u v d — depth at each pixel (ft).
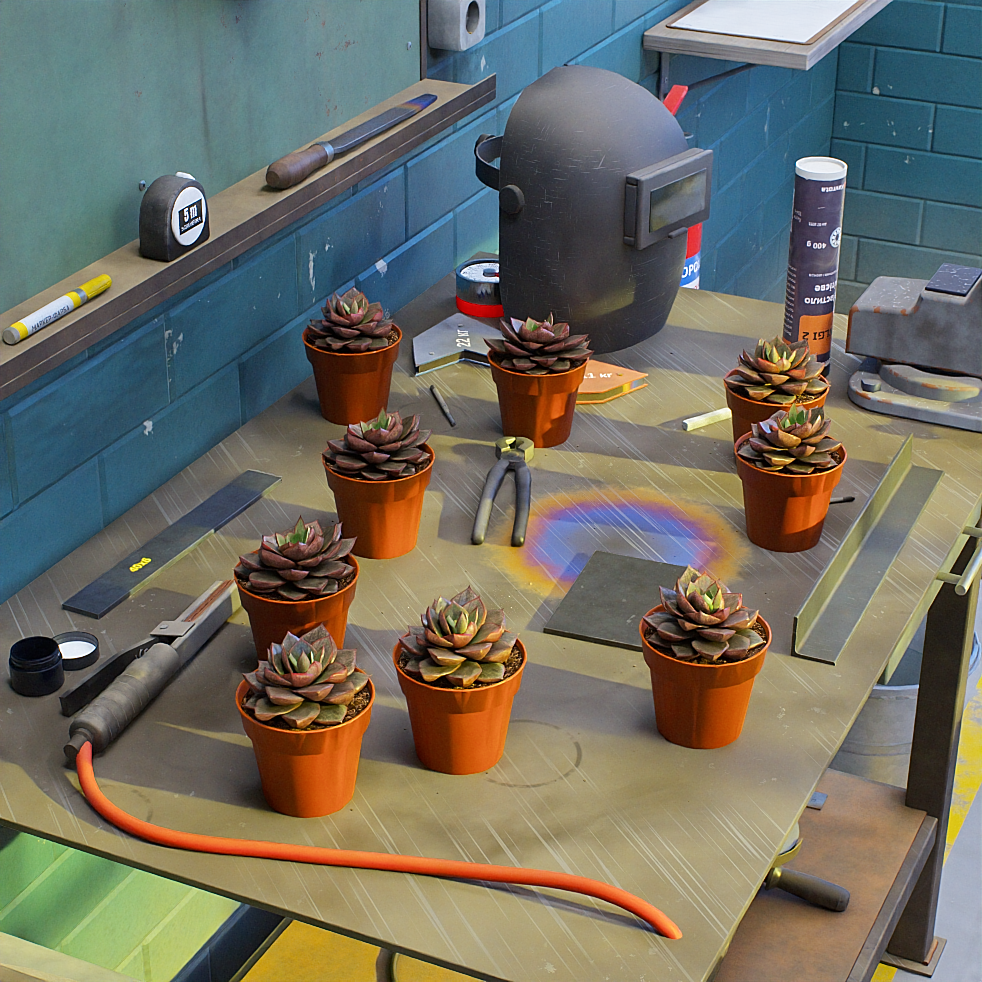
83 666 5.773
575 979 4.643
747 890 4.928
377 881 4.948
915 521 6.563
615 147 7.399
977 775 10.166
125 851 5.045
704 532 6.513
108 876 7.179
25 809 5.194
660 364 7.669
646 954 4.720
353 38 7.356
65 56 5.849
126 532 6.486
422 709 5.251
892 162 13.720
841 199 7.266
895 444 7.083
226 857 5.027
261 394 7.475
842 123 13.756
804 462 6.299
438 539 6.460
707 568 6.309
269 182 6.722
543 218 7.468
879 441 7.103
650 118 7.552
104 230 6.197
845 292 14.250
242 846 5.012
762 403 6.669
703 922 4.822
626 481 6.822
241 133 6.796
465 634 5.188
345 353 7.043
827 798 8.631
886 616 6.063
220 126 6.670
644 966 4.683
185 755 5.408
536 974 4.657
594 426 7.193
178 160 6.486
